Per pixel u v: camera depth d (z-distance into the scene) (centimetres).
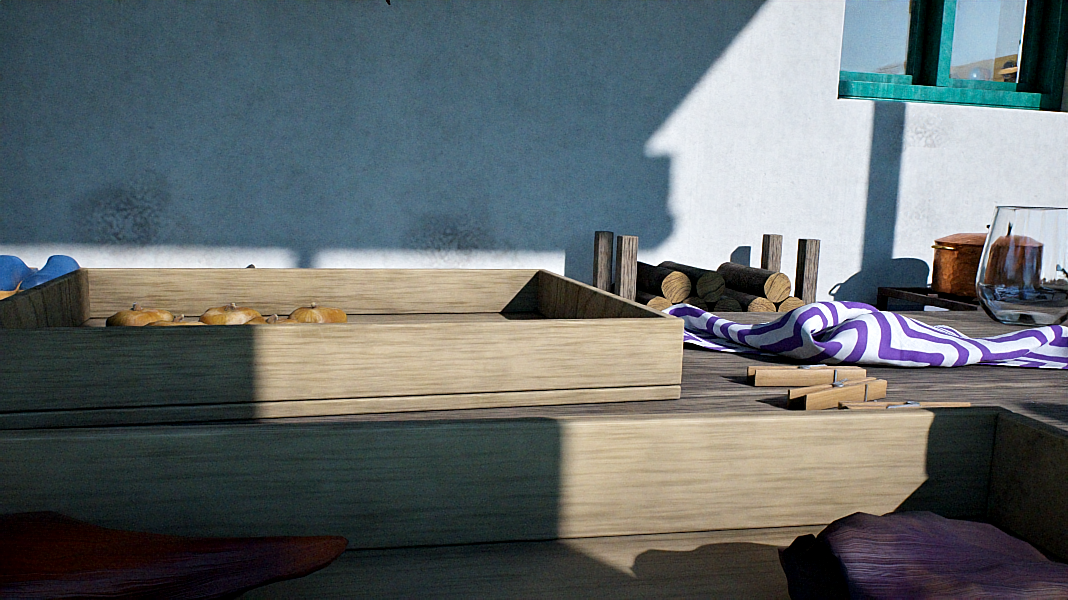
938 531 19.9
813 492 26.2
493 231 234.6
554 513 24.6
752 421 25.4
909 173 262.3
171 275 61.5
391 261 229.4
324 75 218.3
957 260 235.5
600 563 23.4
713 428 25.2
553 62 231.5
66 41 203.5
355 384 40.2
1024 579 18.4
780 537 25.6
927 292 261.3
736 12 241.6
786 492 26.0
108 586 17.6
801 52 248.0
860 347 53.9
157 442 22.1
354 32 218.5
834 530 19.0
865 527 19.2
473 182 231.3
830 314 57.8
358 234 226.2
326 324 39.6
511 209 234.8
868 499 26.6
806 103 250.8
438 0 222.1
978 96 283.0
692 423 25.0
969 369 56.0
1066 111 289.5
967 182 267.7
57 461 21.7
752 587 22.3
